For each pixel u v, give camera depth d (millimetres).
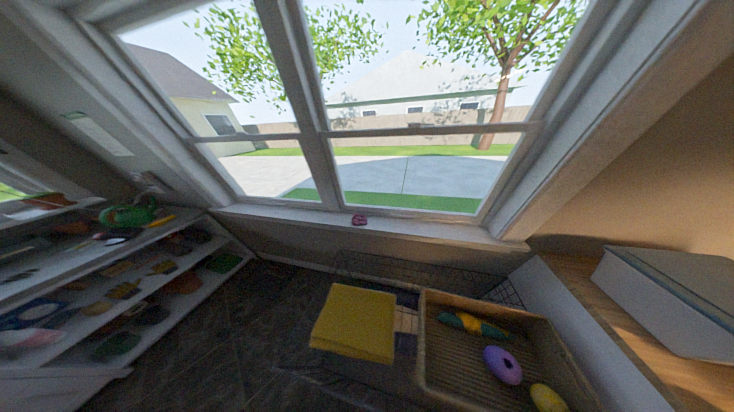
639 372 353
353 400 466
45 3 483
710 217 412
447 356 511
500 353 461
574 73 367
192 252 1188
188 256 1153
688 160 347
